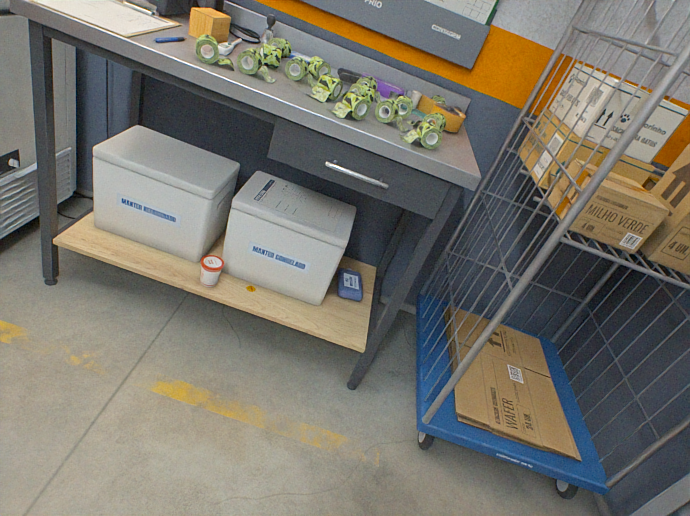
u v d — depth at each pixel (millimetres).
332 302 1677
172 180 1429
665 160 1616
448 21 1457
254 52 1150
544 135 1388
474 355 1233
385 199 1205
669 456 1382
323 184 1844
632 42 1003
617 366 1720
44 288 1548
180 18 1416
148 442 1245
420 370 1601
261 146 1795
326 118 1101
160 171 1430
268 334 1720
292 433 1414
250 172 1861
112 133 1854
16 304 1461
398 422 1587
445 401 1513
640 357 1627
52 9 1059
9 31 1315
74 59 1625
